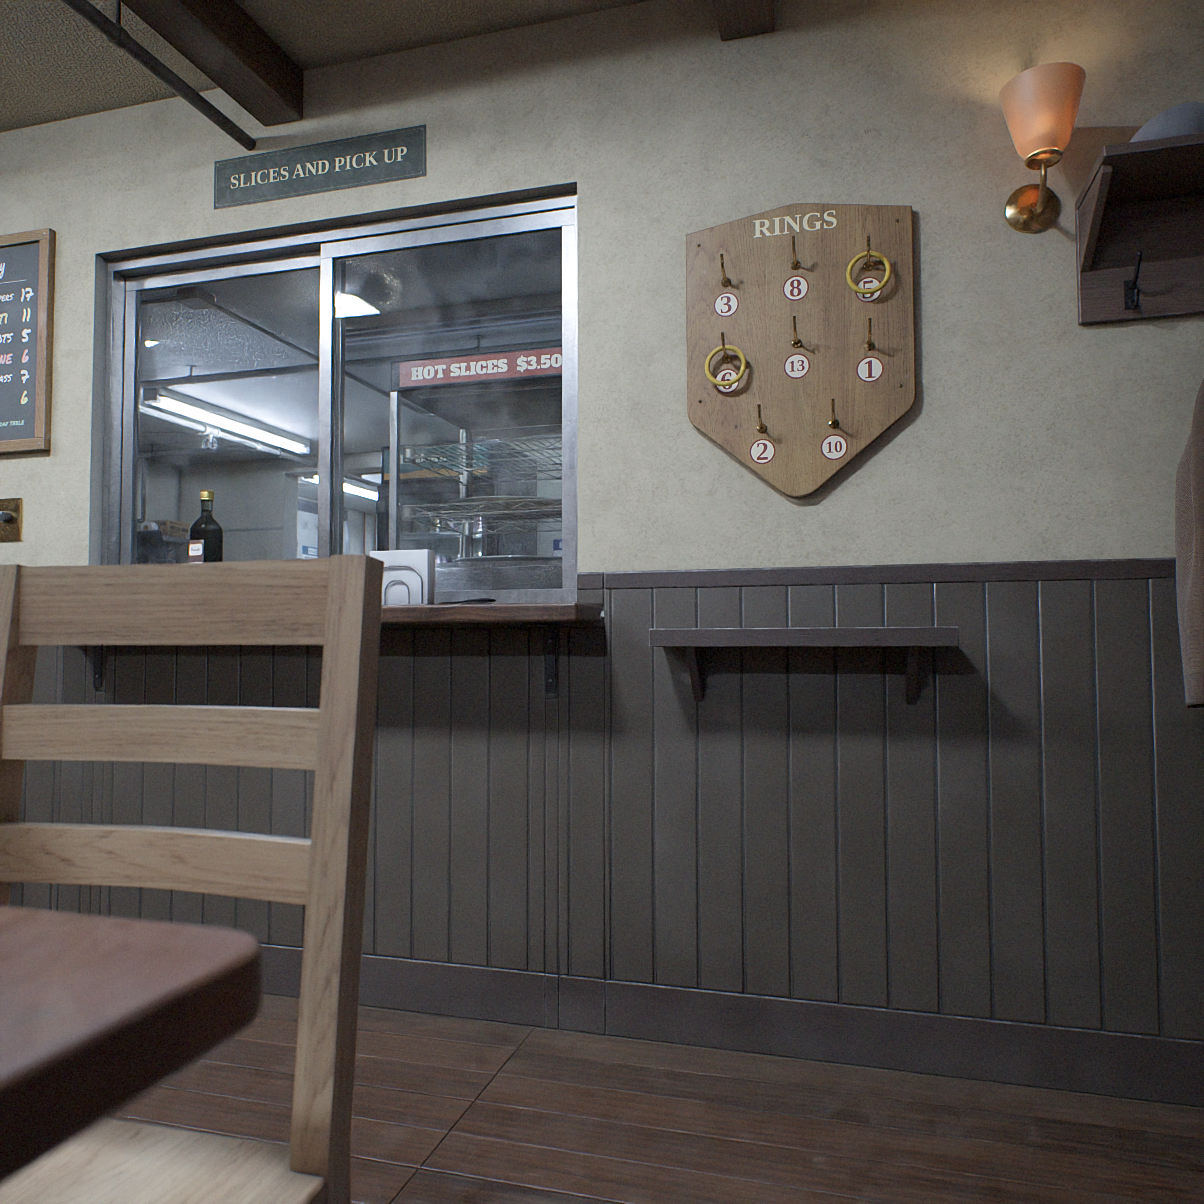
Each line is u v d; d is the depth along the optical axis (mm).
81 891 2366
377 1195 1399
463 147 2162
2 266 2528
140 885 796
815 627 1745
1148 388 1736
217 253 2395
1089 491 1757
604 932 1975
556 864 2011
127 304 2525
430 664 2117
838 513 1886
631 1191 1407
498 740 2061
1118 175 1639
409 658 2132
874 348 1858
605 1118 1622
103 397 2475
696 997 1911
